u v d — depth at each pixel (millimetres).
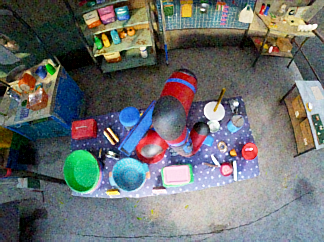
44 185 1837
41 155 2013
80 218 1683
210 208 1715
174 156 1210
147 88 2314
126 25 1616
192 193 1795
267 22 1626
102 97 2302
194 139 874
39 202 1730
